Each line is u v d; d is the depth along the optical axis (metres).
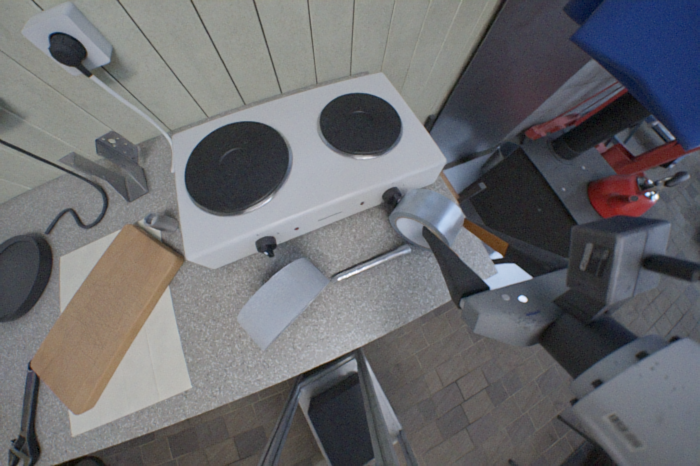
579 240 0.095
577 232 0.095
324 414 0.746
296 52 0.388
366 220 0.358
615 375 0.081
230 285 0.316
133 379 0.263
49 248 0.319
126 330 0.266
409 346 1.055
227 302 0.307
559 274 0.147
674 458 0.054
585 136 0.616
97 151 0.282
